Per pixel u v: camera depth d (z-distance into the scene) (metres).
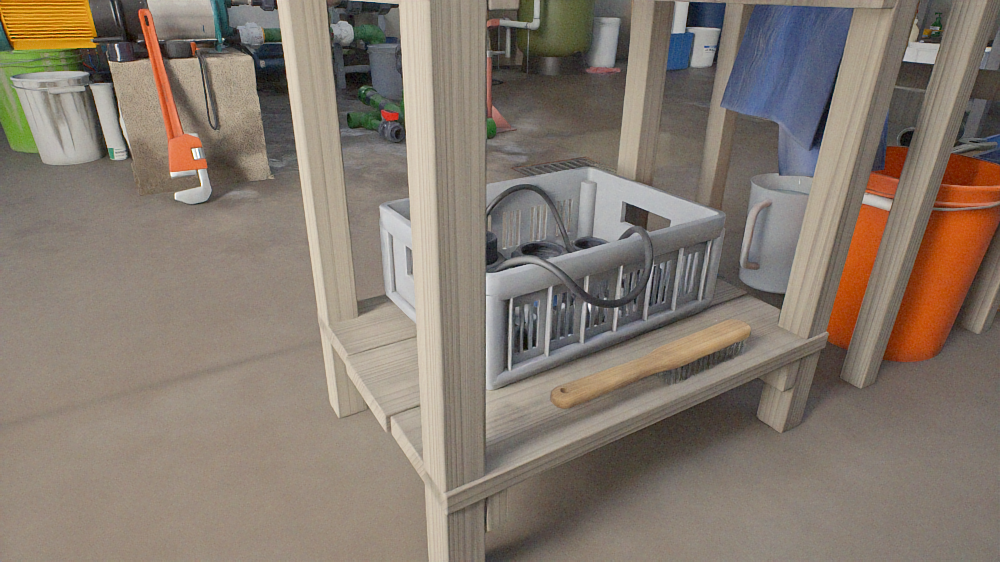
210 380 0.860
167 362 0.899
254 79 1.636
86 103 1.841
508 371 0.603
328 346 0.744
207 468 0.704
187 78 1.555
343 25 3.051
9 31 1.428
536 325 0.615
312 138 0.635
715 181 1.021
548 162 1.959
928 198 0.748
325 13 0.597
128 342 0.947
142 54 1.546
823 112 0.780
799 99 0.768
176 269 1.189
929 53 2.090
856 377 0.864
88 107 1.851
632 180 0.834
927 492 0.687
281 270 1.192
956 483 0.700
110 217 1.445
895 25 0.570
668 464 0.721
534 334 0.636
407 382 0.624
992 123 2.662
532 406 0.591
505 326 0.587
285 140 2.179
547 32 3.770
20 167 1.817
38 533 0.618
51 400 0.813
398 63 2.257
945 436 0.774
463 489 0.494
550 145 2.170
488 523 0.532
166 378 0.862
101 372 0.873
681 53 4.230
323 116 0.633
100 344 0.940
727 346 0.649
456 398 0.457
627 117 0.886
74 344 0.939
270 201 1.568
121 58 1.469
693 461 0.726
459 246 0.406
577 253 0.602
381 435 0.760
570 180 0.876
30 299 1.069
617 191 0.853
